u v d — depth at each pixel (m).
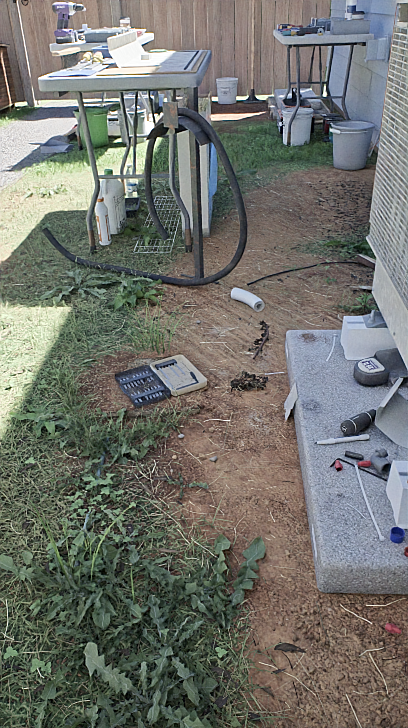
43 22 6.130
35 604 1.076
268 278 2.344
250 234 2.792
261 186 3.515
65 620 1.069
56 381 1.729
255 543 1.194
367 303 2.207
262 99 6.521
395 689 0.941
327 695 0.938
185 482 1.366
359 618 1.055
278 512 1.276
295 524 1.246
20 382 1.750
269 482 1.354
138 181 3.672
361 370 1.528
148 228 2.771
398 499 1.117
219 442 1.485
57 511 1.299
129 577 1.141
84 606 1.054
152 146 2.086
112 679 0.936
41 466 1.428
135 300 2.144
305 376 1.587
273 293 2.224
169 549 1.199
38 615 1.077
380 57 3.745
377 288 1.681
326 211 3.361
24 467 1.417
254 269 2.431
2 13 6.190
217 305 2.151
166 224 2.845
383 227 1.464
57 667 0.994
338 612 1.066
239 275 2.378
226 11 6.080
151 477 1.385
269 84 6.438
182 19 6.140
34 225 2.996
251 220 2.970
